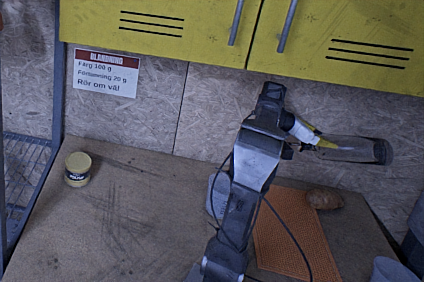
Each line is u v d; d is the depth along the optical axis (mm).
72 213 1167
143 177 1307
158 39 939
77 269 1019
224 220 838
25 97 1459
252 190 783
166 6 902
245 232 823
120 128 1421
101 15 946
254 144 807
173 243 1100
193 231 1137
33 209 1173
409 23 808
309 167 1316
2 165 918
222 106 1297
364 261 1098
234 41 858
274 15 858
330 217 1212
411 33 815
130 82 1331
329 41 855
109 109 1399
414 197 1277
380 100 1177
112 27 952
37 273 1004
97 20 953
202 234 1130
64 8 960
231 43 858
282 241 1123
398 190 1279
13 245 1114
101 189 1252
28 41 1360
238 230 826
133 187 1267
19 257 1039
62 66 1331
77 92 1400
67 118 1455
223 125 1324
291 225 1173
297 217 1199
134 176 1308
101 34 966
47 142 1493
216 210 1207
